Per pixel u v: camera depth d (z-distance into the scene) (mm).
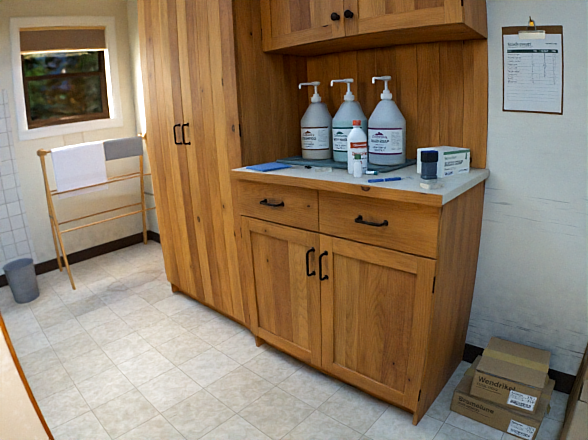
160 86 1956
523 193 1295
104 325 2086
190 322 2122
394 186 1115
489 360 1263
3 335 629
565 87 1090
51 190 2629
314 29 1388
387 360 1301
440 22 1059
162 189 2196
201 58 1655
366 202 1199
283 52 1634
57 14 2548
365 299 1307
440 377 1390
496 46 1220
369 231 1218
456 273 1264
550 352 1243
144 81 2070
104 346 1877
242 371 1686
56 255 2929
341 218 1284
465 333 1565
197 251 2080
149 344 1905
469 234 1313
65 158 2519
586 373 1045
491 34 1218
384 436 1259
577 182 1142
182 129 1828
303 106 1863
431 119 1470
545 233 1266
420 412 1287
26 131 2563
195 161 1879
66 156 2522
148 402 1476
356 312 1350
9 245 2612
